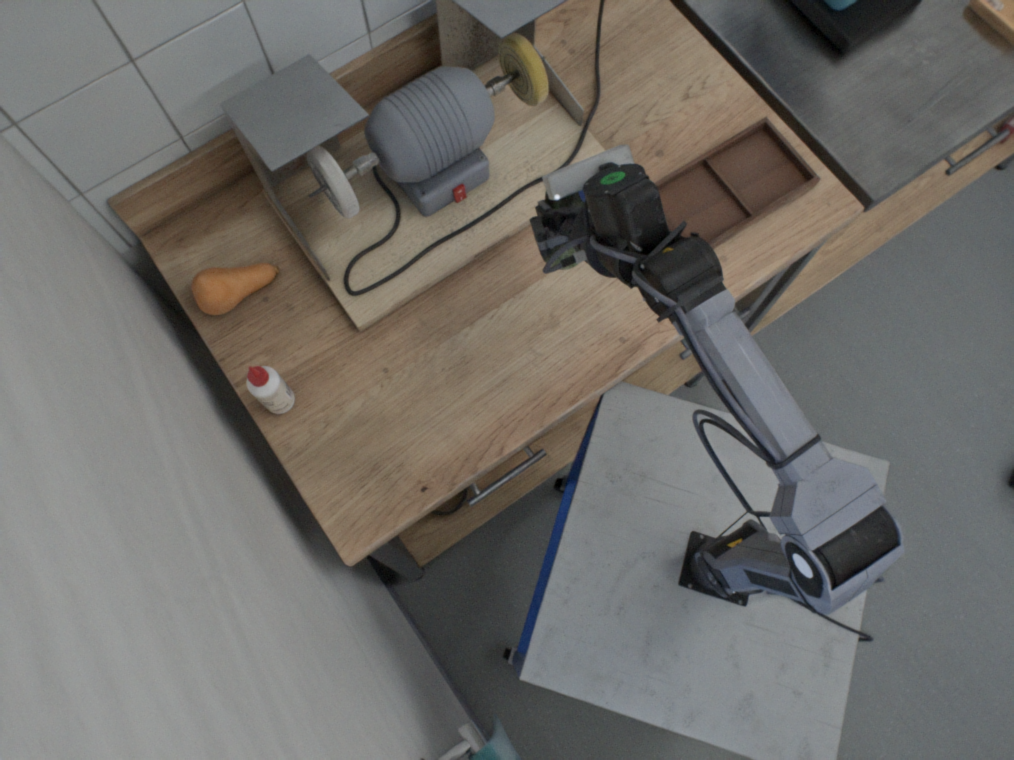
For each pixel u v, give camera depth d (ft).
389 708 3.097
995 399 6.672
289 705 1.917
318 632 2.750
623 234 2.361
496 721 3.669
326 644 2.749
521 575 6.277
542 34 4.204
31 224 2.555
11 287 1.932
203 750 1.321
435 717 4.135
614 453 3.715
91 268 3.035
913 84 4.097
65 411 1.735
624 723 5.956
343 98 3.108
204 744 1.339
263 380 3.269
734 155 3.958
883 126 4.025
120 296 3.239
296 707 1.960
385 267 3.735
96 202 3.587
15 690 0.946
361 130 4.039
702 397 6.694
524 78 3.561
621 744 5.914
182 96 3.387
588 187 2.389
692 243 2.250
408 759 2.828
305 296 3.773
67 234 3.012
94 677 1.138
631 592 3.531
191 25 3.126
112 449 1.877
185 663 1.480
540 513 6.419
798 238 3.845
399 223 3.802
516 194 3.824
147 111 3.342
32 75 2.897
